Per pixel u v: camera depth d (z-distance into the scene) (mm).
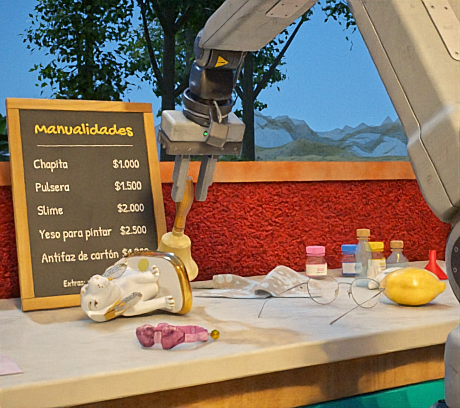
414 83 633
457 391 578
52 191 1232
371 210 1759
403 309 1142
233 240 1572
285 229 1637
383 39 667
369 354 973
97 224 1254
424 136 616
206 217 1539
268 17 909
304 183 1662
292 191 1646
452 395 585
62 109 1269
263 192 1608
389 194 1787
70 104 1277
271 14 898
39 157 1235
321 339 938
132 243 1273
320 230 1685
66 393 770
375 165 1748
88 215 1250
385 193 1780
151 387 818
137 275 1110
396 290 1156
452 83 615
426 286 1147
